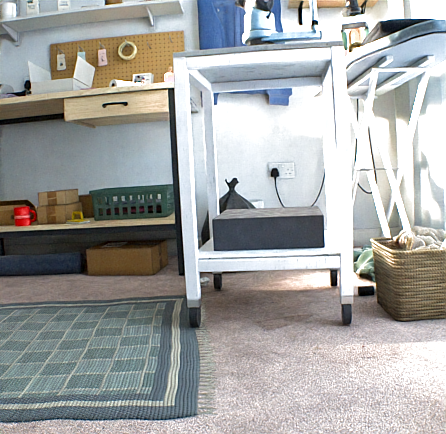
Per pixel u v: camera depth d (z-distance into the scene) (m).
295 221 1.449
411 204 2.412
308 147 2.681
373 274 1.888
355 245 2.714
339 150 1.325
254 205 2.423
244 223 1.470
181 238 2.186
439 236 1.534
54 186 2.745
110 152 2.716
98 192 2.286
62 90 2.223
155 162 2.714
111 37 2.630
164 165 2.715
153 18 2.618
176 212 2.175
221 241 1.485
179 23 2.631
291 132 2.675
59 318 1.577
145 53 2.635
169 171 2.717
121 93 2.124
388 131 2.657
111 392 1.010
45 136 2.718
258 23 1.505
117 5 2.410
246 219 1.468
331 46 1.298
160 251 2.352
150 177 2.724
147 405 0.947
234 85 1.795
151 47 2.630
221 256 1.420
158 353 1.239
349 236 1.346
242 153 2.695
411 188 2.402
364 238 2.708
